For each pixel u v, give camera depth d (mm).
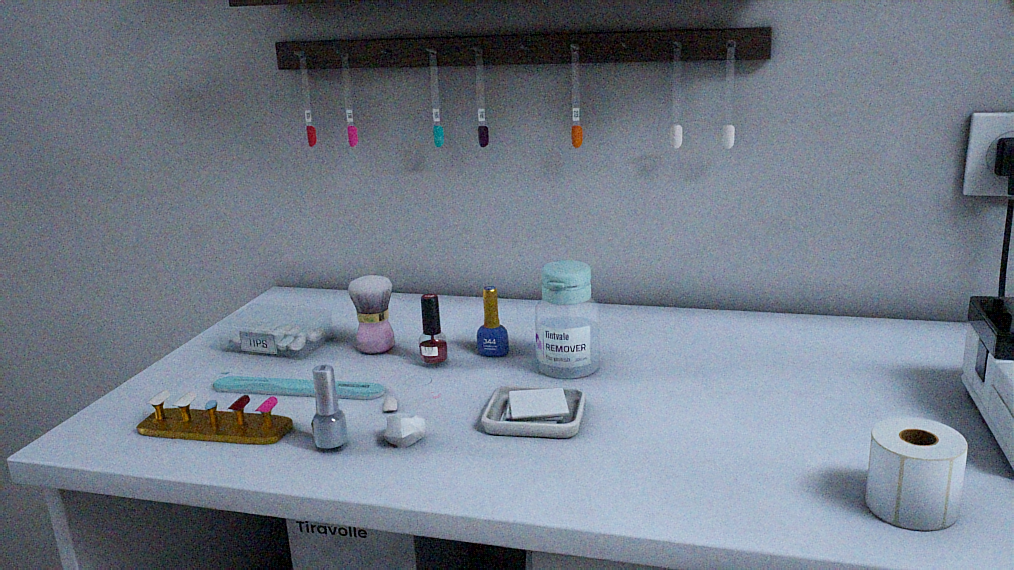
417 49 1056
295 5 1094
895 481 637
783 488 700
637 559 658
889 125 955
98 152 1241
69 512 859
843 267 1015
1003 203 949
